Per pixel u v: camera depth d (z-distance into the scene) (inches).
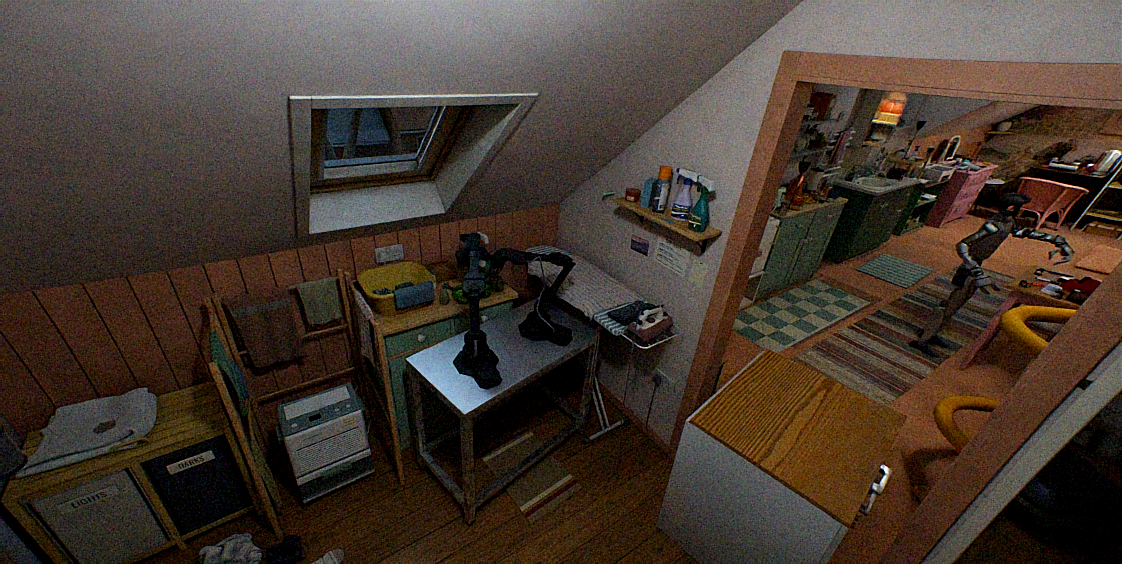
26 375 74.19
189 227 65.46
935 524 64.13
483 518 90.89
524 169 86.95
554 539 88.18
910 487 105.13
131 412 75.75
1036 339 85.80
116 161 47.36
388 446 104.24
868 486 66.91
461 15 42.85
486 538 87.47
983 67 49.69
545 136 75.49
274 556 81.36
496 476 99.05
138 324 78.80
